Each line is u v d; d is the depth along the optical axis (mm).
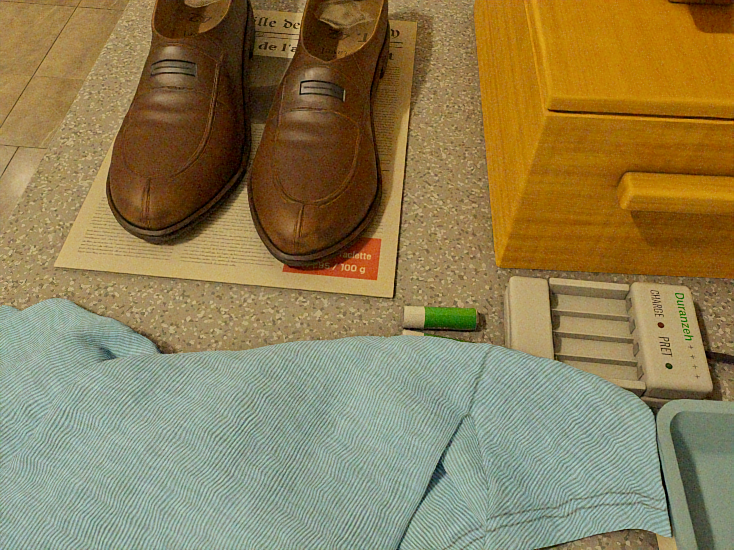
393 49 592
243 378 359
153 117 464
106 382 344
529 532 336
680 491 315
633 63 345
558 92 330
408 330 408
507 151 431
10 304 427
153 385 351
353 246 457
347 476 355
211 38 482
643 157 361
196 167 452
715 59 349
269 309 429
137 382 349
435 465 351
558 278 418
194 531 323
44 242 457
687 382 369
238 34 526
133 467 330
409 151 520
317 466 355
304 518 329
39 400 348
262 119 533
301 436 359
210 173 458
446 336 420
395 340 390
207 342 413
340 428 370
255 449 343
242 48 546
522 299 407
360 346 389
